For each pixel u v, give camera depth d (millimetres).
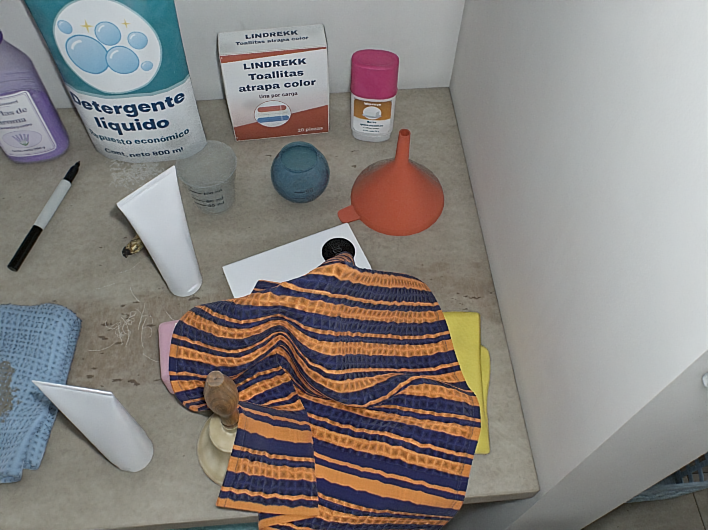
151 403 649
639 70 381
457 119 844
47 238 746
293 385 639
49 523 591
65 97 837
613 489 607
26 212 765
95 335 685
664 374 376
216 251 739
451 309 704
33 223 757
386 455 602
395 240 749
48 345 648
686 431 460
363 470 607
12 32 749
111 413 502
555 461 566
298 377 623
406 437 600
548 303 558
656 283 378
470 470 618
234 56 711
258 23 768
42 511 596
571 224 497
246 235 751
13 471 574
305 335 559
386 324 636
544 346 575
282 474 593
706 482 1203
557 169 517
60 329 655
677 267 355
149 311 700
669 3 345
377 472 602
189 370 608
